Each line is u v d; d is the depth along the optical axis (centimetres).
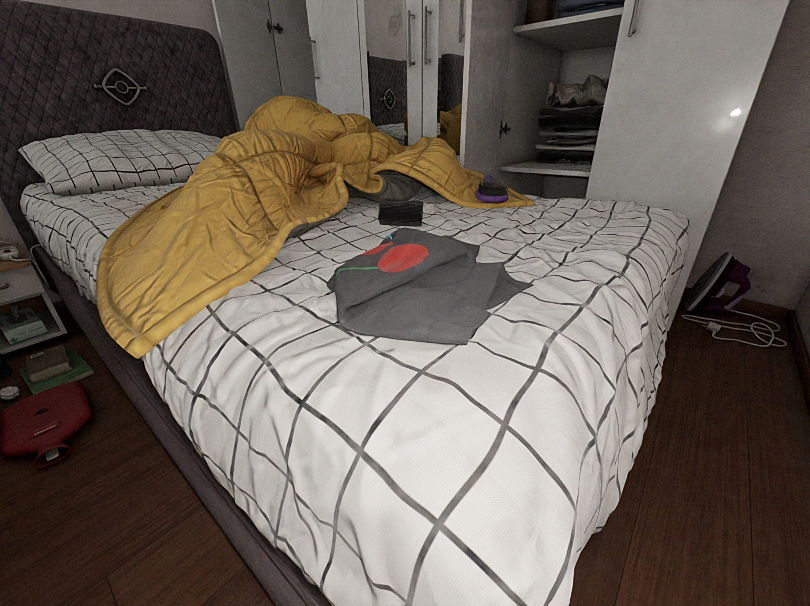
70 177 108.6
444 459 21.2
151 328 37.6
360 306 37.5
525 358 29.1
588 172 126.4
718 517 75.7
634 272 45.6
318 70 186.3
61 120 137.7
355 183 83.9
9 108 127.0
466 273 41.6
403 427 23.2
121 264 52.1
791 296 144.4
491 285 38.3
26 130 131.6
